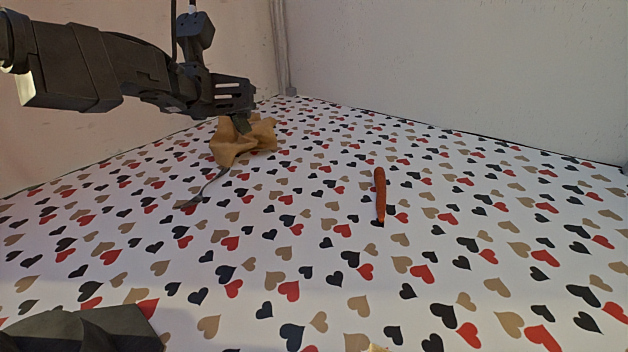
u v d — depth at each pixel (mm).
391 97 884
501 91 686
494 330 321
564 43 569
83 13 589
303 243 447
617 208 492
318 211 514
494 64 667
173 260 427
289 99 1113
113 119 708
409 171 621
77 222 512
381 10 776
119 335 323
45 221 517
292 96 1135
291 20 992
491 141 733
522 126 692
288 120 915
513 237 442
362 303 355
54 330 262
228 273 403
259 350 312
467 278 381
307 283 384
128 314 345
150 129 789
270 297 367
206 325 338
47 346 250
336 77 984
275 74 1126
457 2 649
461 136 765
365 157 683
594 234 442
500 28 626
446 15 677
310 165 659
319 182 596
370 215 499
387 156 683
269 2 964
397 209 511
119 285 392
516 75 650
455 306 348
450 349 306
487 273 387
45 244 466
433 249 427
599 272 382
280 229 477
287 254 429
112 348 297
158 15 710
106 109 236
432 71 763
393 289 371
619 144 590
